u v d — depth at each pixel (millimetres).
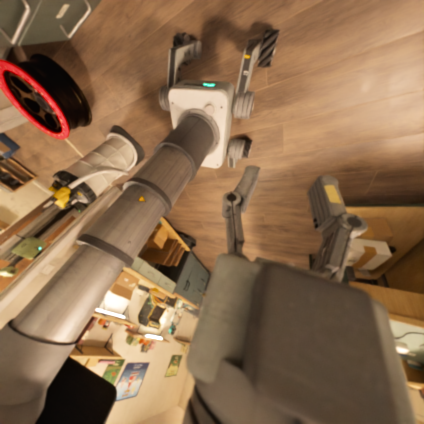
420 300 587
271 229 1593
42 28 627
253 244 1946
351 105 705
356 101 690
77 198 1127
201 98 542
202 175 1352
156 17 707
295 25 593
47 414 266
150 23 729
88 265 271
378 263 882
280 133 892
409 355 802
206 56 749
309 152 916
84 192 1026
